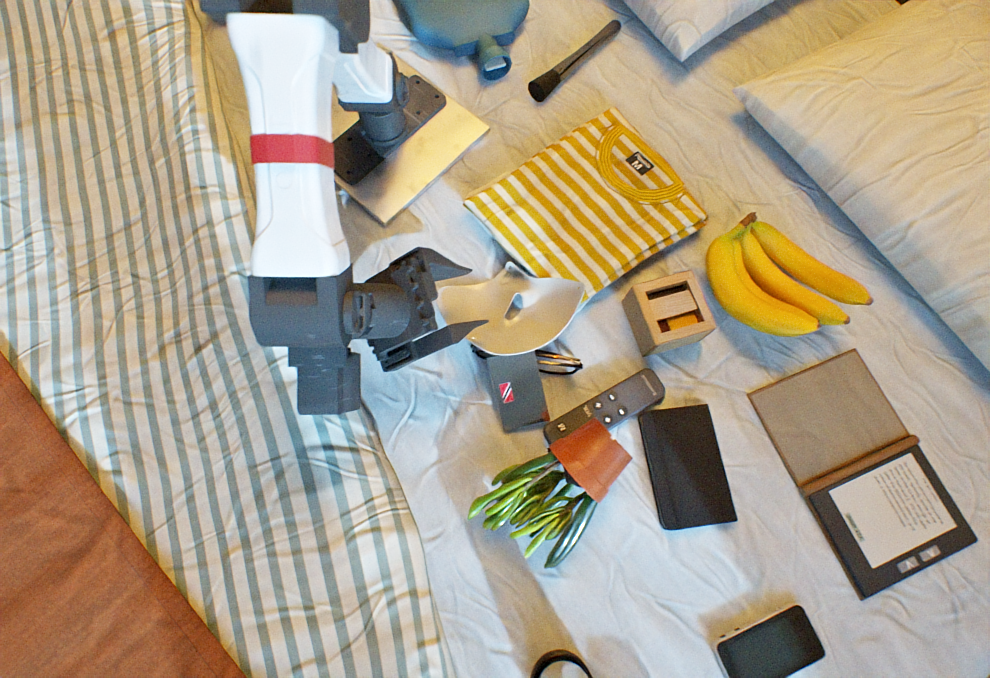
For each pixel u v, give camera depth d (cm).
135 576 56.1
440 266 61.3
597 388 71.9
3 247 68.9
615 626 63.1
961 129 71.9
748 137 85.5
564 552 61.3
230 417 61.4
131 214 70.4
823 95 76.6
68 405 62.0
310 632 55.6
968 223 68.9
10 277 67.6
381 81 64.0
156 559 58.0
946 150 71.5
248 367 62.0
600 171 77.8
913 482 68.3
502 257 77.4
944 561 66.6
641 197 76.6
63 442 60.1
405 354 60.9
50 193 71.2
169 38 78.3
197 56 75.7
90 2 80.2
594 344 73.8
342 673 54.4
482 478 67.8
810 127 76.8
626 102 86.9
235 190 68.2
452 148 81.7
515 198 76.3
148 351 64.1
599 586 64.4
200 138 69.3
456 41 85.1
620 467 60.8
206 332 62.9
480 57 83.9
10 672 53.1
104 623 54.6
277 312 42.5
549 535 60.6
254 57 37.8
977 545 67.3
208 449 61.1
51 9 80.3
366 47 56.7
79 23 79.5
